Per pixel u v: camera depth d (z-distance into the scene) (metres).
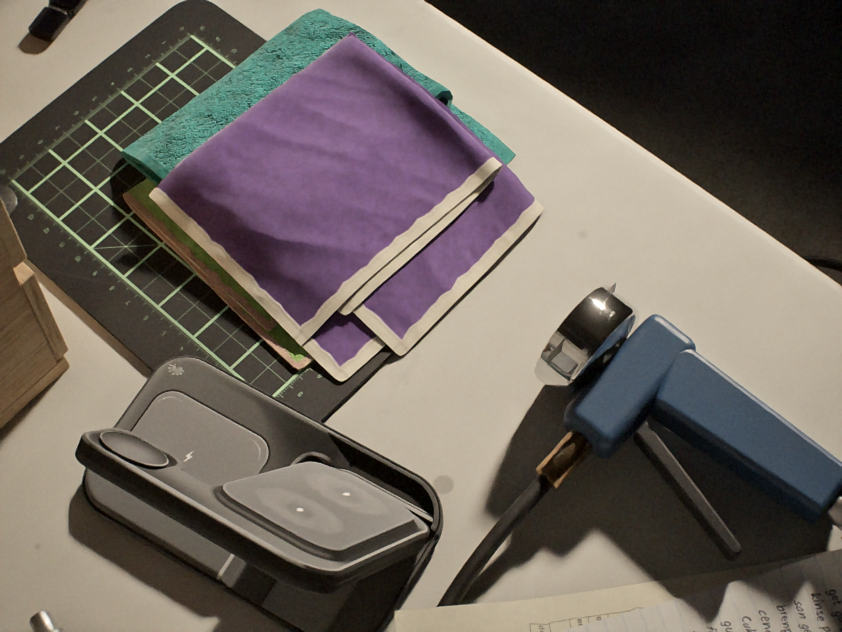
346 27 0.791
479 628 0.650
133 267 0.750
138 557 0.675
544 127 0.791
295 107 0.762
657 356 0.677
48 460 0.701
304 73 0.773
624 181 0.772
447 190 0.747
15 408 0.709
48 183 0.778
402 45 0.821
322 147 0.750
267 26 0.831
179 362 0.707
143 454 0.588
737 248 0.750
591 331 0.669
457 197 0.746
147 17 0.838
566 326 0.671
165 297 0.741
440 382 0.716
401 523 0.635
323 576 0.552
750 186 1.669
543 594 0.662
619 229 0.757
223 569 0.660
